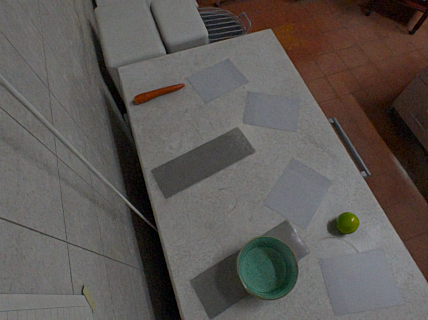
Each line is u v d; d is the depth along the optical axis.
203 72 0.998
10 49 0.435
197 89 0.966
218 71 1.000
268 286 0.688
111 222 0.675
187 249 0.742
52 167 0.450
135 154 1.496
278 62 1.017
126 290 0.622
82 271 0.438
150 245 1.087
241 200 0.799
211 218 0.777
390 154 1.818
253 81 0.981
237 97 0.952
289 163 0.846
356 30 2.303
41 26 0.617
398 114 1.921
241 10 2.413
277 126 0.901
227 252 0.739
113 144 0.997
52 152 0.467
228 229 0.764
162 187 0.816
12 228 0.305
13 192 0.327
